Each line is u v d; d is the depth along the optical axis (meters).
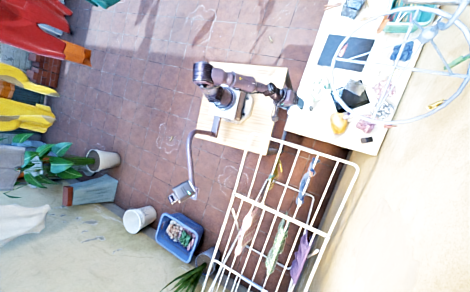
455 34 0.669
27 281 1.500
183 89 2.368
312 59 1.069
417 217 0.521
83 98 3.127
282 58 1.907
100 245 2.049
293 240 1.890
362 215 0.891
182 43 2.365
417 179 0.582
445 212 0.436
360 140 0.987
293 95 0.818
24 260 1.651
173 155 2.441
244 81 0.687
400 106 0.918
